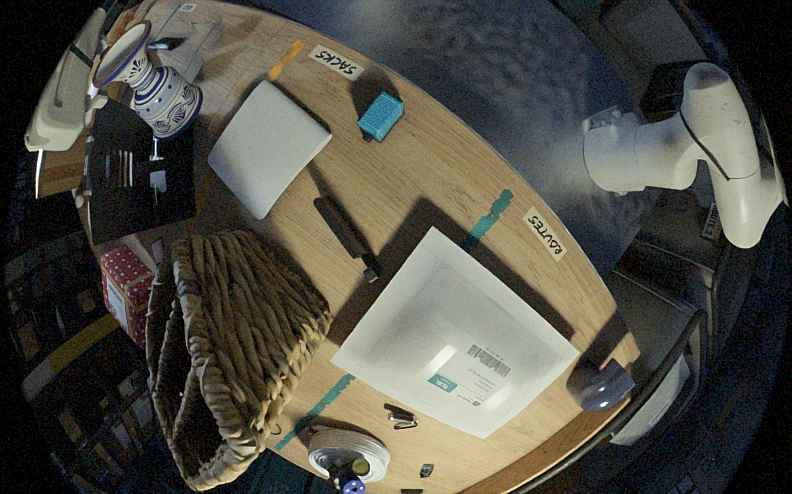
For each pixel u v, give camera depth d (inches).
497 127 15.56
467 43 13.65
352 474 14.49
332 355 15.47
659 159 8.12
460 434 17.30
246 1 30.65
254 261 11.52
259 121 10.95
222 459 5.14
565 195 16.55
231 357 6.92
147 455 99.12
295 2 12.40
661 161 8.02
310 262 13.80
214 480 5.72
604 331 14.32
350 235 12.09
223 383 5.95
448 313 11.75
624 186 13.67
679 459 44.10
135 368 40.45
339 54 10.44
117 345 39.24
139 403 39.41
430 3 12.54
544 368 12.92
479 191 12.35
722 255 9.85
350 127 11.71
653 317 17.66
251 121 10.94
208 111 11.28
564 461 16.66
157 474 55.28
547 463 15.69
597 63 12.53
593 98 13.81
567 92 14.04
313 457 16.07
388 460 17.47
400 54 14.28
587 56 12.49
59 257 32.88
